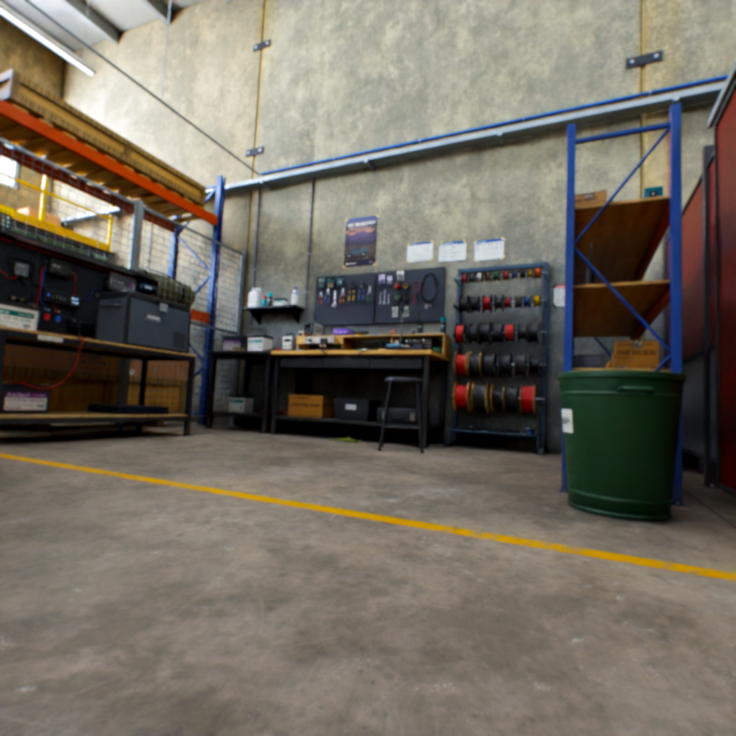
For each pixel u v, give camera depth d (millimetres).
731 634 825
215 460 2697
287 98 6030
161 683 607
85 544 1134
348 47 5688
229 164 6365
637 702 616
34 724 522
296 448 3566
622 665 705
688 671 697
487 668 679
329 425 5326
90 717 538
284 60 6110
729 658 741
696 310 2964
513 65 4780
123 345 3583
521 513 1706
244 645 709
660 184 4111
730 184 2164
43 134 3977
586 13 4515
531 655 721
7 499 1541
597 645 762
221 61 6612
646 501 1677
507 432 4264
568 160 2348
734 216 2102
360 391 5195
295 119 5942
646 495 1678
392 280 5125
